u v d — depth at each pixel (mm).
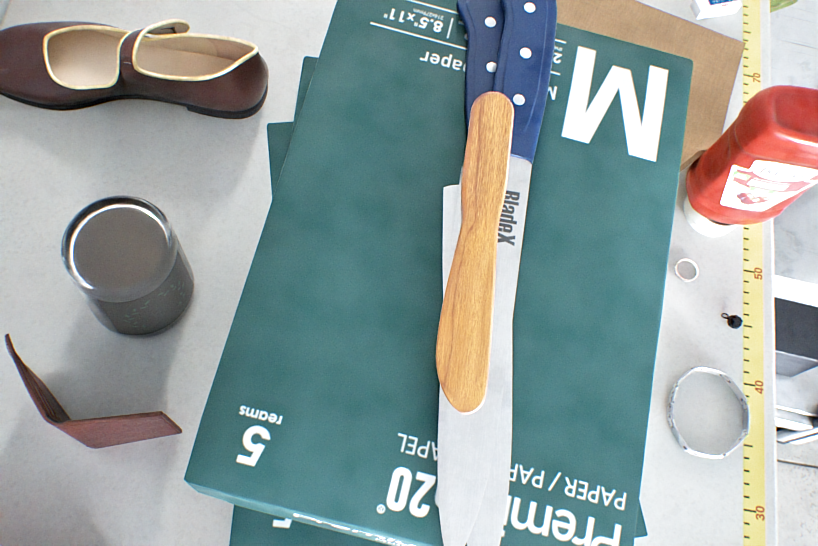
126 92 695
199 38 685
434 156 450
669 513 637
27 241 658
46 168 681
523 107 450
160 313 608
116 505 597
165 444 615
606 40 489
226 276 665
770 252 726
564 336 422
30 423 610
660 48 785
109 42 719
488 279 413
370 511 382
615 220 448
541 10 471
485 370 401
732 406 673
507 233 428
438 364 401
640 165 462
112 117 703
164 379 632
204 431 386
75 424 519
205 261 668
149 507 599
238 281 665
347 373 403
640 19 794
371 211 434
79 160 687
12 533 583
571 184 453
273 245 422
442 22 481
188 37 683
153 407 624
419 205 439
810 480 1485
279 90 730
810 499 1473
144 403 624
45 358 628
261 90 696
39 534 585
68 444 608
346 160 443
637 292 435
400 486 387
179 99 692
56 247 659
